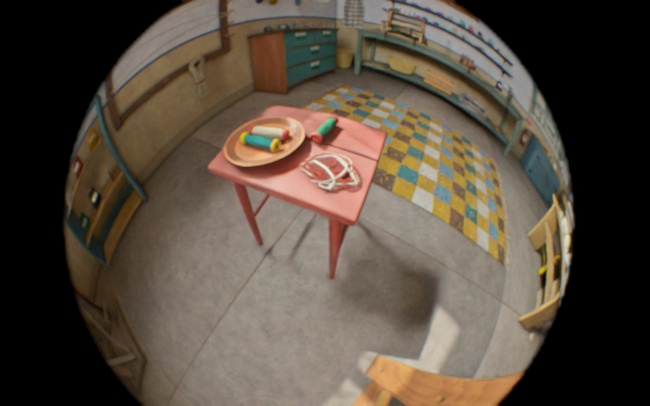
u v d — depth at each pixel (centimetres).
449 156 111.5
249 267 74.2
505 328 47.8
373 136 43.9
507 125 127.3
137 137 74.5
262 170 37.7
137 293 60.5
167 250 75.7
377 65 174.8
